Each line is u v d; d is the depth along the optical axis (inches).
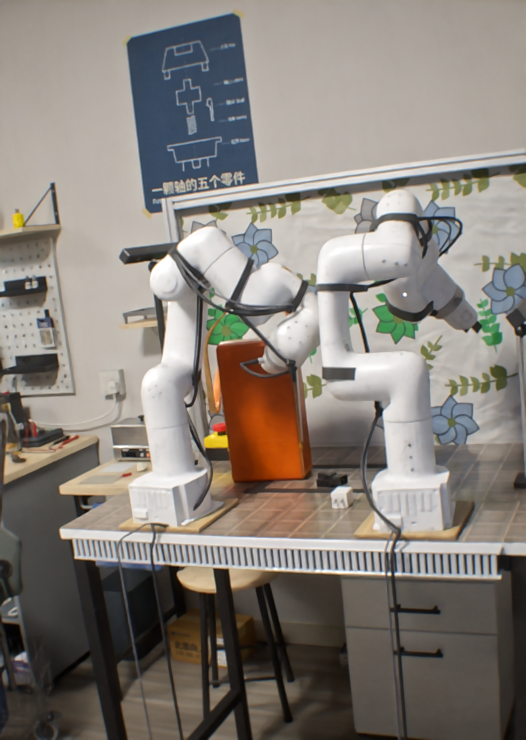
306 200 76.85
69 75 113.52
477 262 71.69
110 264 116.44
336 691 101.35
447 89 94.13
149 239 113.26
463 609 82.18
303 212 77.18
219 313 82.56
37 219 119.99
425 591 83.46
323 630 113.32
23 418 123.14
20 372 120.91
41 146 117.46
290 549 55.97
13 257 121.93
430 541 53.23
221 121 105.92
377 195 74.11
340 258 55.62
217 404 72.16
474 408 74.18
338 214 75.89
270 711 98.66
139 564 96.72
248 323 59.46
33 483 109.33
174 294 60.52
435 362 74.85
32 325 122.77
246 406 70.50
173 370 63.06
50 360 122.45
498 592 82.05
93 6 110.07
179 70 106.86
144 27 107.69
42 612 109.24
